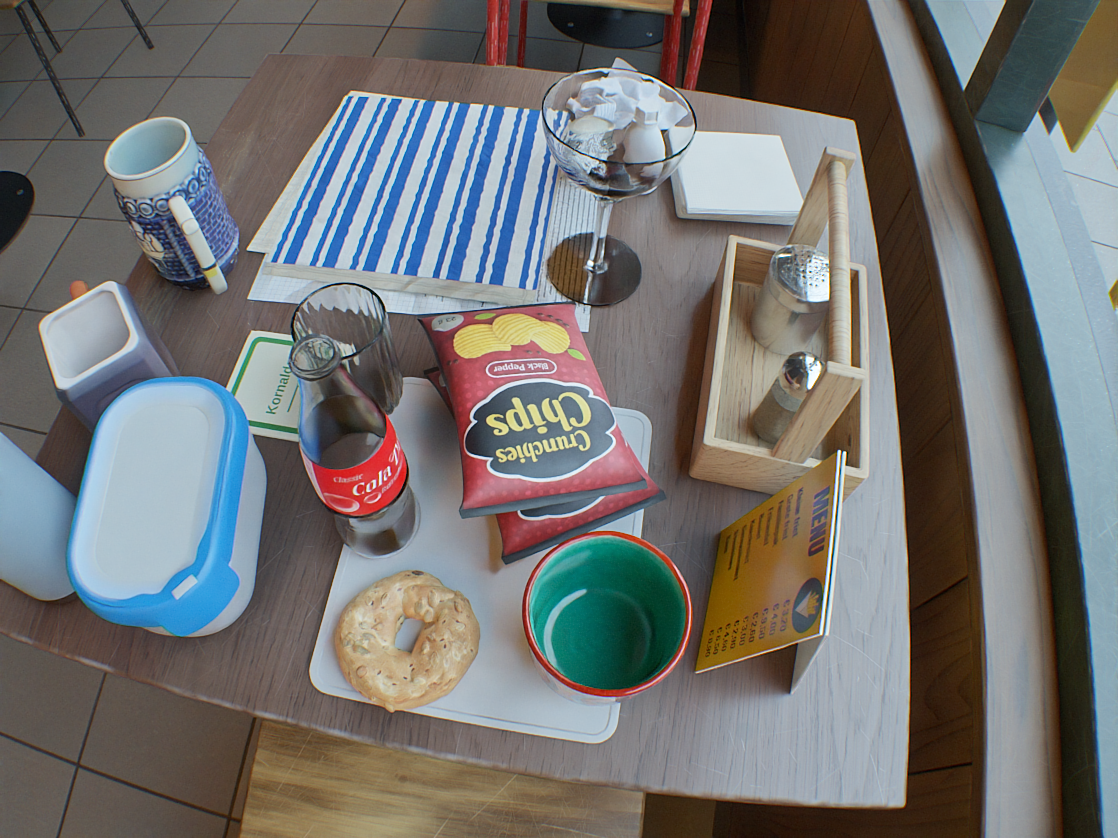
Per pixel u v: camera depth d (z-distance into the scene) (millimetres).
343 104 751
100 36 2159
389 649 456
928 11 821
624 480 463
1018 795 401
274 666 467
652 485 503
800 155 728
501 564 505
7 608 476
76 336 502
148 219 534
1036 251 599
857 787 428
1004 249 621
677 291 631
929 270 648
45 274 1609
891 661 471
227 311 615
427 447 550
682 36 2103
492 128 729
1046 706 431
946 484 562
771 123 754
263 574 499
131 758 1080
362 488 407
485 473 440
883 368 595
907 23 859
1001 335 594
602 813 664
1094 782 372
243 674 463
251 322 609
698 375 588
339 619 463
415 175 692
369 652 445
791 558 399
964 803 423
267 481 536
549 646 461
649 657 455
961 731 455
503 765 440
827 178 491
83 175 1787
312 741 693
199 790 1062
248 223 668
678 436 560
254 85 781
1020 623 463
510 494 442
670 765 439
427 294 624
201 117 1895
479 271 631
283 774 675
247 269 639
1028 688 439
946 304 610
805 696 460
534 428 458
